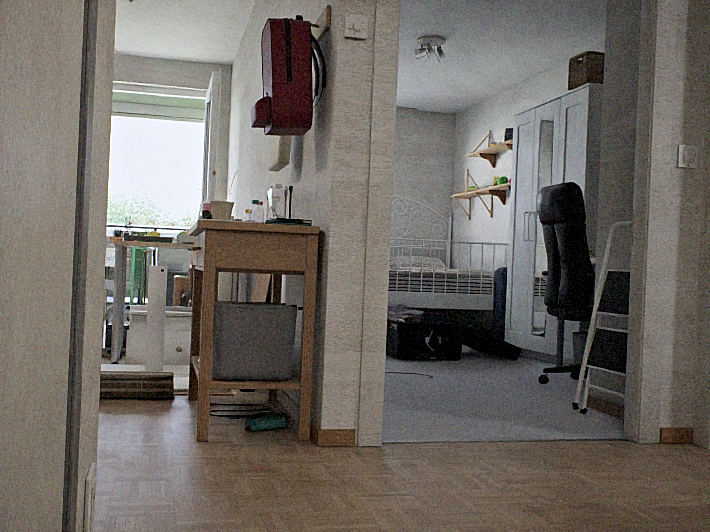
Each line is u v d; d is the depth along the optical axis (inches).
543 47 253.87
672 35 121.90
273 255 112.48
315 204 121.20
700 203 123.77
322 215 115.54
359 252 111.37
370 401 111.47
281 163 134.25
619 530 78.76
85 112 31.53
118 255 183.07
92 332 40.46
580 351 198.04
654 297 121.58
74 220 31.09
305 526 76.09
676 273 122.90
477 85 308.85
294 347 134.31
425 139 362.55
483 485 93.56
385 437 118.05
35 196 21.35
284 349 114.87
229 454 103.46
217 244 110.69
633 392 122.74
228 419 126.62
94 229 39.02
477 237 334.84
